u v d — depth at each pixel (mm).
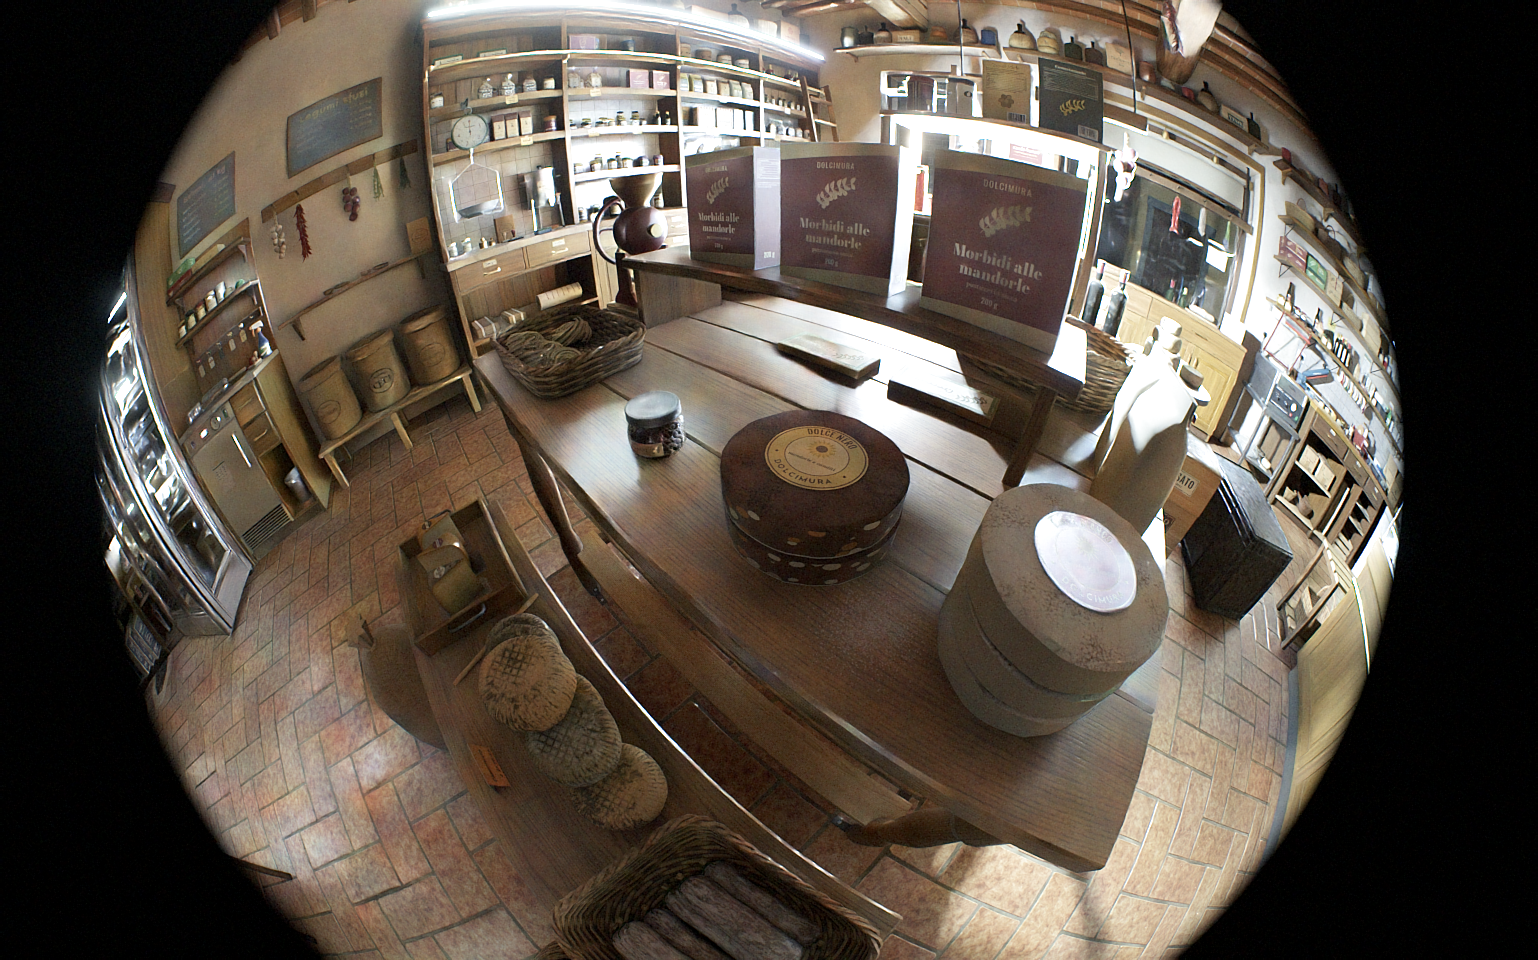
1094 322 1162
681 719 862
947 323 345
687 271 551
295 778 365
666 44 1870
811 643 253
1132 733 150
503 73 1393
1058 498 223
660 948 195
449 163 1527
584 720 394
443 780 618
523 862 294
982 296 326
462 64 1057
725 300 864
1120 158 857
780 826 645
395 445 1845
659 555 316
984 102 805
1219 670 602
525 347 594
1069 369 278
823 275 443
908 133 7724
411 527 1339
